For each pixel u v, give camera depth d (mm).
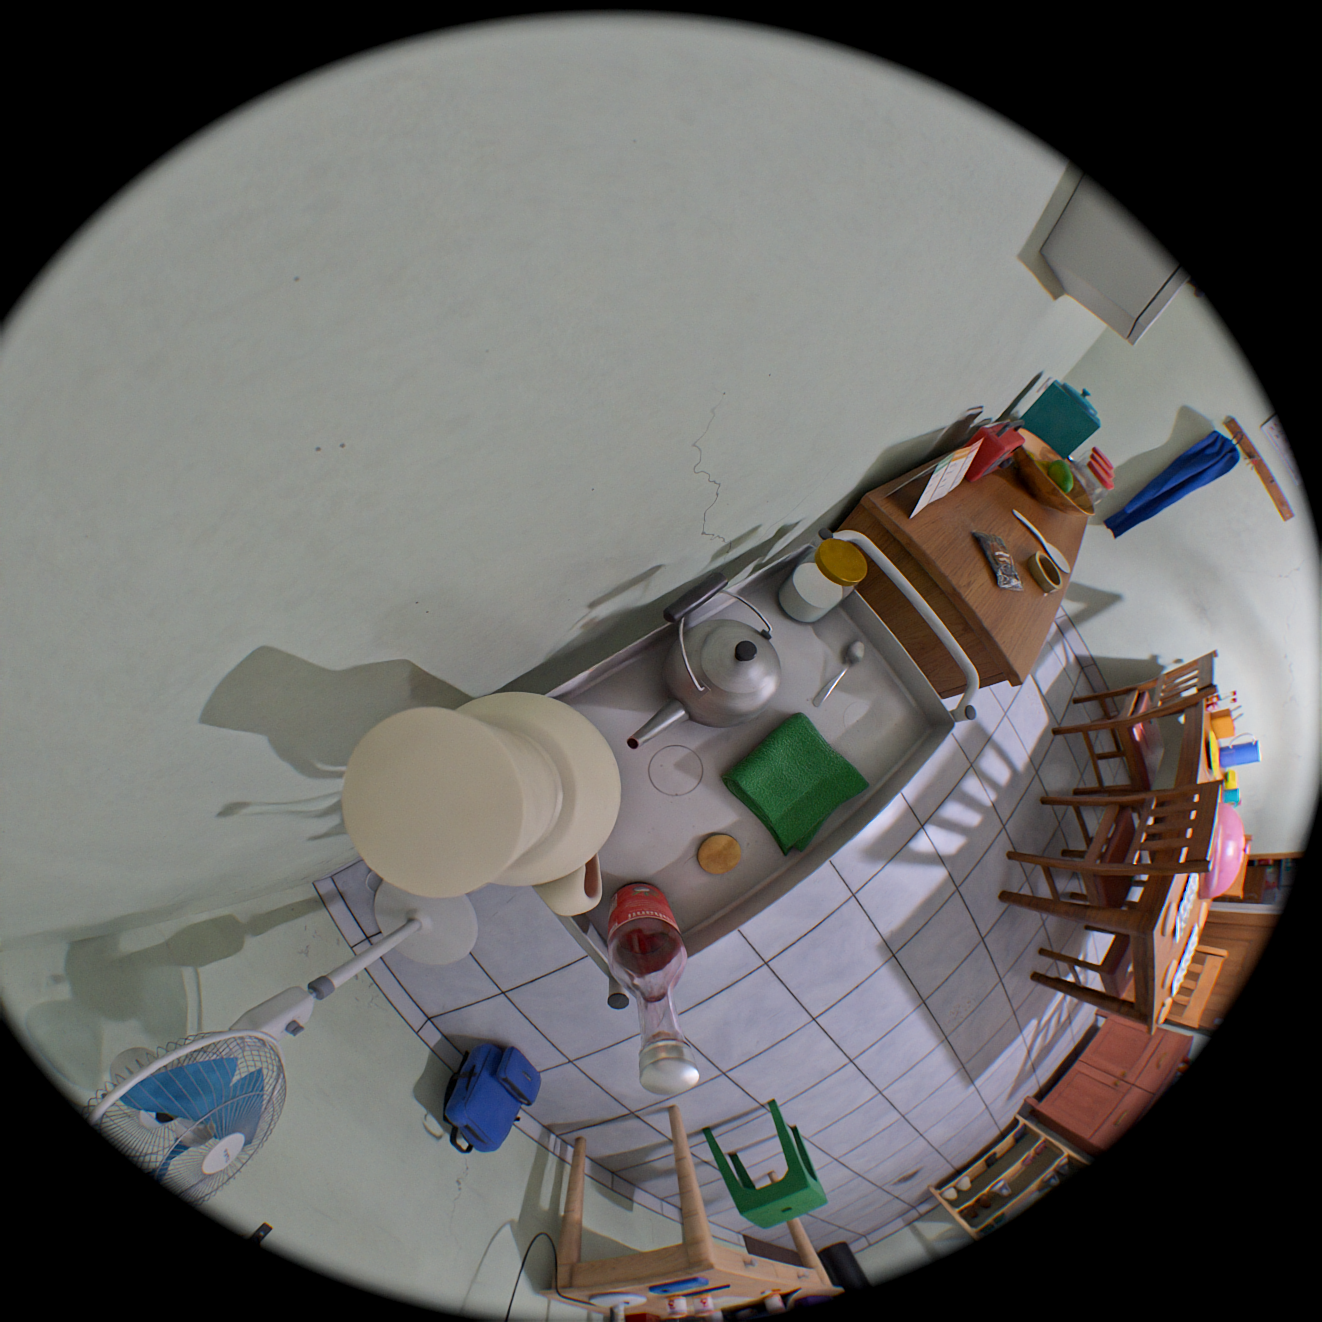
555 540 241
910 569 499
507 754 106
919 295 132
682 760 428
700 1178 524
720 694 361
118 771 115
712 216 70
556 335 108
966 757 1123
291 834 418
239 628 133
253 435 75
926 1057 680
